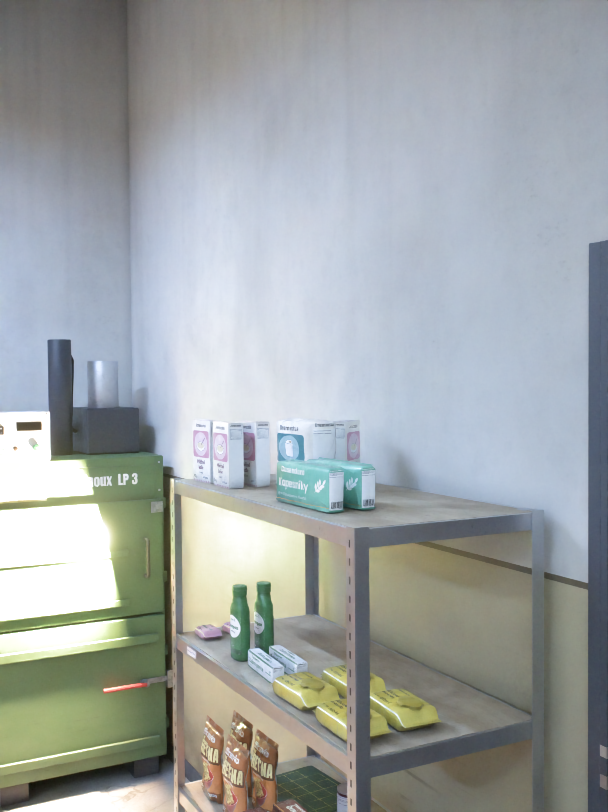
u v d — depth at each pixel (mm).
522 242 2167
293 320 3222
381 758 1894
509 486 2227
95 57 4775
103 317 4828
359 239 2817
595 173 1959
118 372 4872
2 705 3957
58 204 4705
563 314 2052
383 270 2702
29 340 4655
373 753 1909
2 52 4560
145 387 4707
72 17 4715
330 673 2296
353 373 2867
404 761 1921
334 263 2957
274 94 3315
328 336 3002
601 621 1956
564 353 2052
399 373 2639
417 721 2020
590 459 1974
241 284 3611
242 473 2570
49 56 4666
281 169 3278
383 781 2764
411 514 2050
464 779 2411
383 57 2677
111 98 4819
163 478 4489
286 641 2733
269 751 2617
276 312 3340
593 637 1977
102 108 4798
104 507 4158
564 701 2077
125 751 4216
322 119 3006
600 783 1969
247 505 2317
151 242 4571
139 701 4241
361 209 2803
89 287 4790
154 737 4259
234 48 3620
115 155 4836
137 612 4242
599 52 1942
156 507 4264
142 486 4264
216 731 2749
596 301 1949
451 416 2426
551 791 2121
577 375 2019
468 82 2332
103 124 4803
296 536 3238
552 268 2080
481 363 2311
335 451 2443
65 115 4711
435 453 2493
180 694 2851
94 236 4795
